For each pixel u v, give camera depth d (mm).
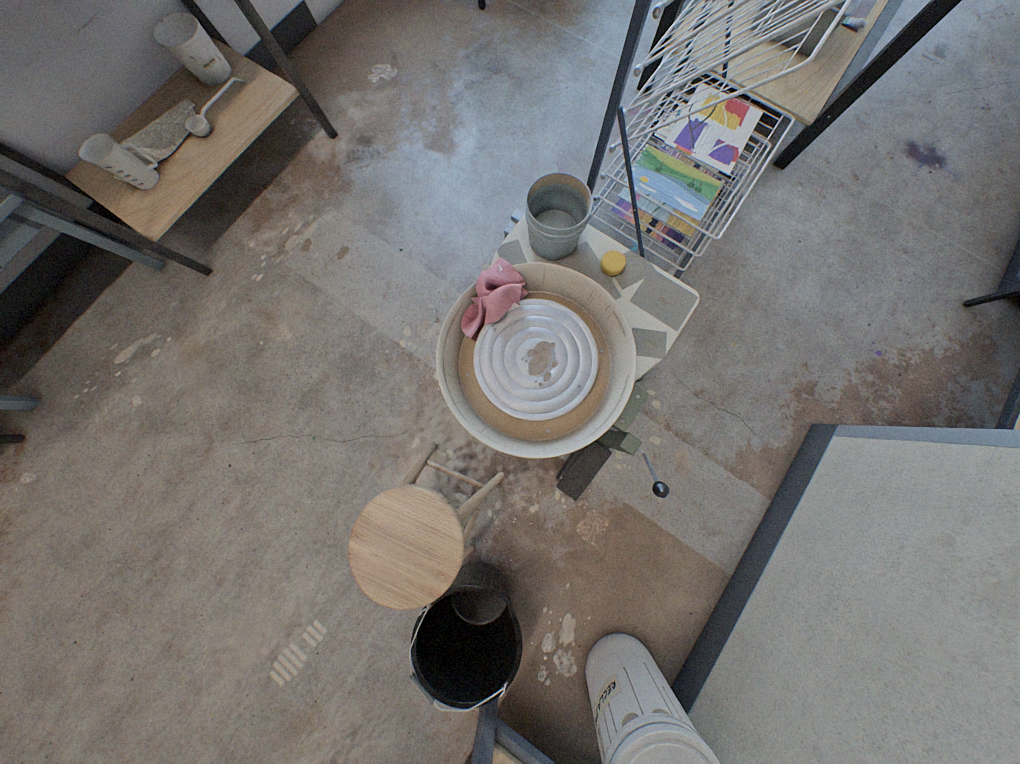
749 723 770
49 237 1168
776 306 1235
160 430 1157
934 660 577
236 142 1113
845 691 656
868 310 1232
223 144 1112
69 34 963
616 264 769
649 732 687
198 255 1277
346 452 1143
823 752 630
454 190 1323
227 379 1189
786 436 1150
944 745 513
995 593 561
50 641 1037
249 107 1139
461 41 1461
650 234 1064
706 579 1069
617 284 793
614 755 690
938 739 522
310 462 1137
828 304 1236
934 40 1465
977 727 497
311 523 1102
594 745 988
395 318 1228
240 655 1031
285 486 1123
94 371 1195
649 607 1055
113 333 1221
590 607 1056
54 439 1152
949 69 1436
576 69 1431
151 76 1151
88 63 1022
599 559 1081
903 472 805
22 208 893
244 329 1222
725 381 1185
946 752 507
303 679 1020
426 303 1238
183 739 990
